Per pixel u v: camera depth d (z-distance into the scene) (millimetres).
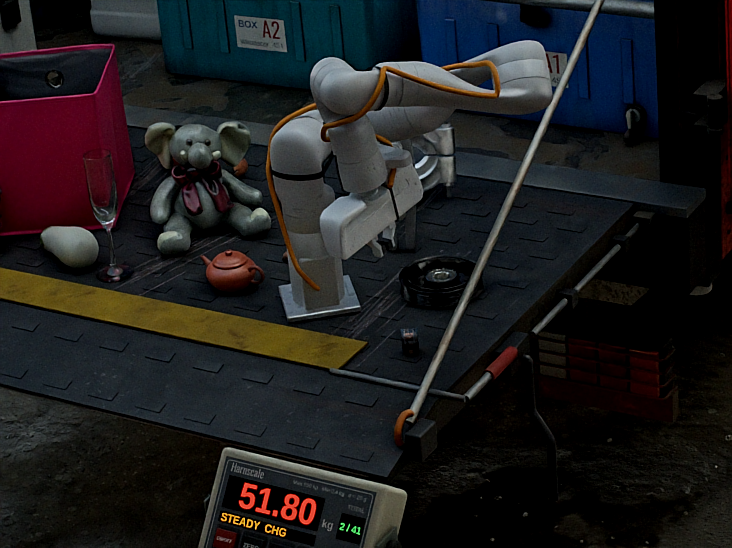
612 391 4210
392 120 3296
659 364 4095
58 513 4387
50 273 3760
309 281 3472
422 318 3468
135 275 3719
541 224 3760
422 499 4316
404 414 3149
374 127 3328
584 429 4512
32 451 4637
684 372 4697
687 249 3808
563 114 4156
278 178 3423
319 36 4400
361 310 3515
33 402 4845
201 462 4531
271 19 4443
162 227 3899
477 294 3521
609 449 4426
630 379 4119
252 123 4337
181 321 3523
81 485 4485
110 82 3945
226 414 3298
